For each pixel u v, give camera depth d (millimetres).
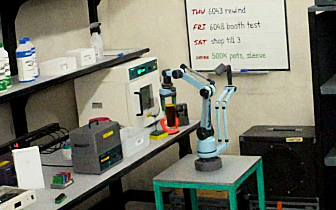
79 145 3405
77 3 4653
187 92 4958
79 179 3380
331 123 4335
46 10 4298
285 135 4455
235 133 4894
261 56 4718
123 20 5025
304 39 4617
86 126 3556
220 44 4797
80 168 3456
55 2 4396
